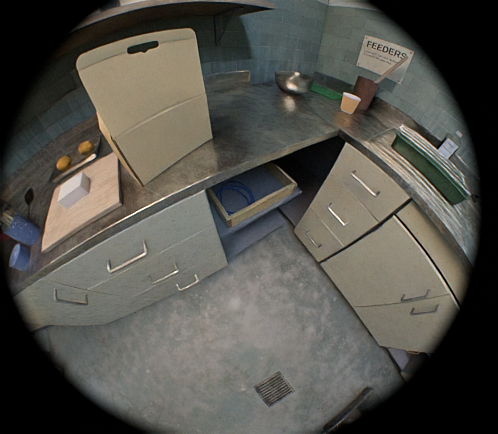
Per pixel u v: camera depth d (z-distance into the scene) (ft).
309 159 4.522
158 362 2.224
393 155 1.276
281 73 2.217
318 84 2.887
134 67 0.536
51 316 1.013
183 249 1.625
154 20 1.001
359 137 1.439
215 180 1.109
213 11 1.083
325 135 1.443
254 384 2.034
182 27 1.255
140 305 2.396
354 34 1.526
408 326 1.275
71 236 0.790
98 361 1.950
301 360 2.268
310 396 1.750
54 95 0.943
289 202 4.045
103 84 0.474
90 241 0.806
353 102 1.672
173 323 2.762
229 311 2.953
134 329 2.586
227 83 2.227
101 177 1.043
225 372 2.199
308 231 3.000
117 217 0.882
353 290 2.370
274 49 2.051
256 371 2.203
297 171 4.713
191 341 2.563
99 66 0.407
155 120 0.820
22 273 0.561
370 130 1.593
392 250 1.439
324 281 3.217
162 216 1.072
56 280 0.782
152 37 0.488
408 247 1.215
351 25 1.434
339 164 1.768
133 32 1.018
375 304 1.906
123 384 1.760
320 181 4.477
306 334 2.585
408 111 1.596
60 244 0.748
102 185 0.988
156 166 1.026
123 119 0.660
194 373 2.158
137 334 2.530
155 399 1.688
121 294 1.635
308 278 3.290
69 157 1.357
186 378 2.077
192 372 2.168
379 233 1.570
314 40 2.094
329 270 2.891
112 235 0.901
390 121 1.973
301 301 3.007
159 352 2.359
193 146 1.211
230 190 2.730
